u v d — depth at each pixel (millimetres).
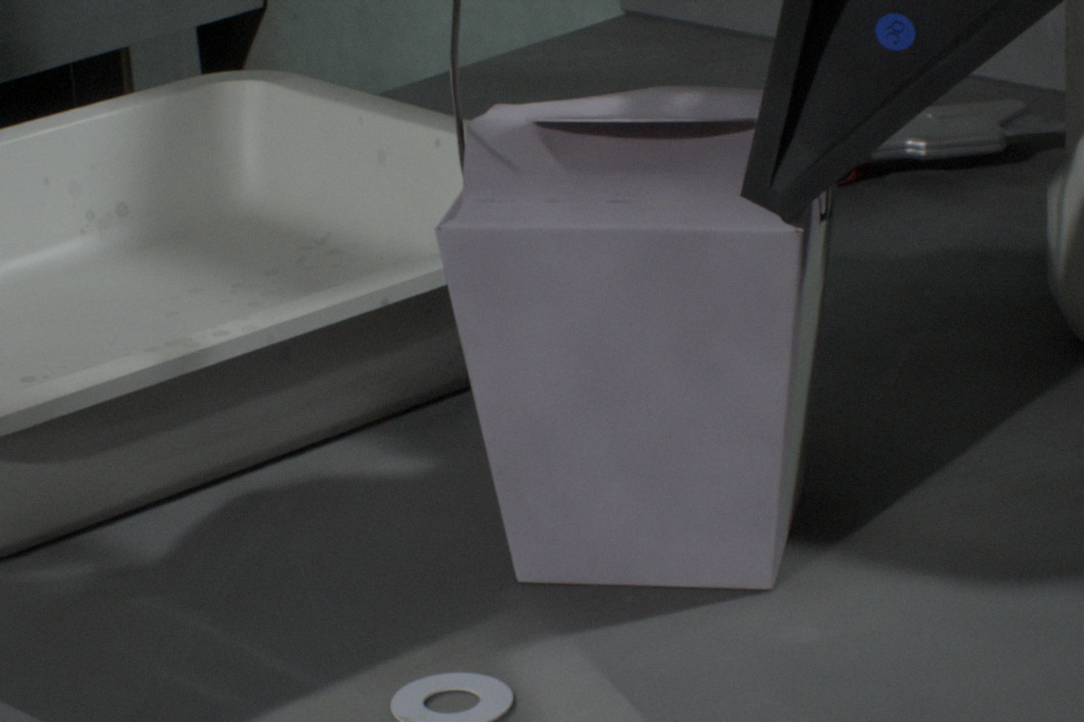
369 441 709
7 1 1112
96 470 662
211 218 850
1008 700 575
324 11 1176
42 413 637
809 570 632
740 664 595
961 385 720
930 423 700
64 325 781
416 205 809
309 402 697
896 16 560
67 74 1302
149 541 665
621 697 585
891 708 575
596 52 1003
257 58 1212
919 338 749
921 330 754
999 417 701
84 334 774
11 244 816
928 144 851
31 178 818
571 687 590
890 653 596
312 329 679
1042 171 863
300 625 622
